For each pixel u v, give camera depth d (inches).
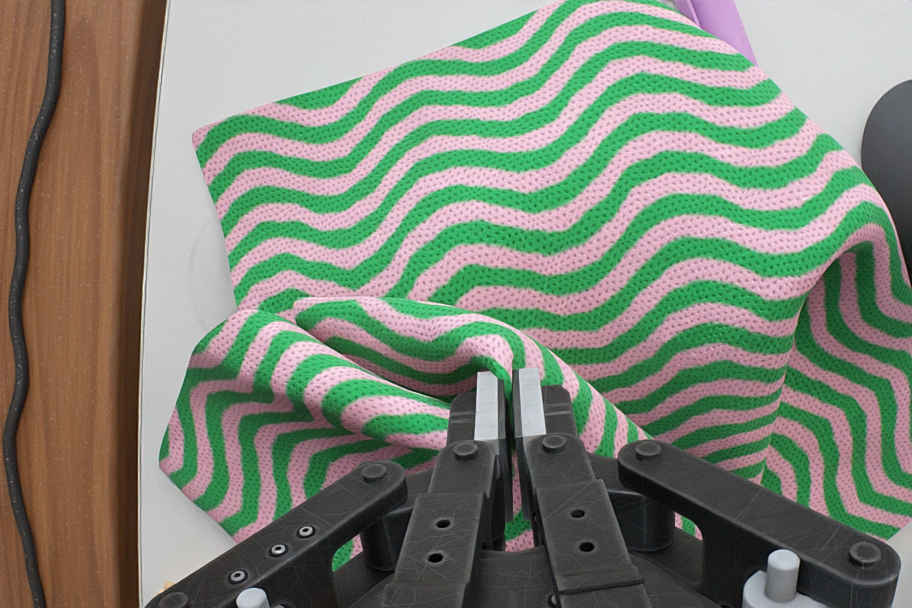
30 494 13.13
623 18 9.25
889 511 10.80
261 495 10.46
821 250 8.23
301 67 10.16
